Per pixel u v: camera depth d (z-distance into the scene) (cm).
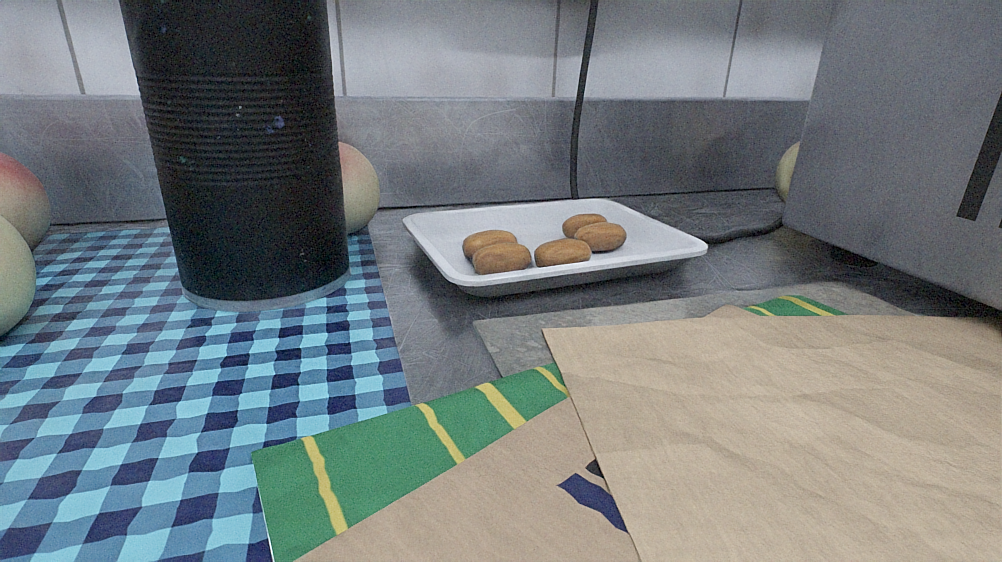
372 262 38.6
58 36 41.8
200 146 27.4
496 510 17.6
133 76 44.1
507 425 21.8
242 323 29.6
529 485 18.6
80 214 44.7
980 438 21.1
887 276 38.8
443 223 43.0
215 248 29.4
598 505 17.7
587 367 25.5
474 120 50.8
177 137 27.4
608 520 17.1
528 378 24.8
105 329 28.6
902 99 33.8
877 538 16.5
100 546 16.5
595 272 34.7
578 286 35.8
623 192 58.2
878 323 30.5
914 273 34.1
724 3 55.8
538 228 45.5
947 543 16.4
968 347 28.6
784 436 20.9
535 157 53.9
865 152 36.4
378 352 27.1
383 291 34.0
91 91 43.7
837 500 17.9
